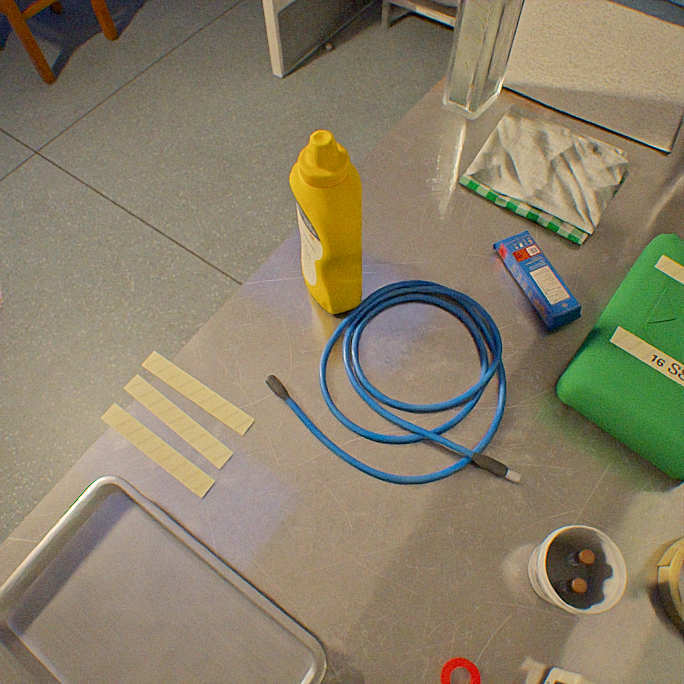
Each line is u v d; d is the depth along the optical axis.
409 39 2.217
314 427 0.480
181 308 1.618
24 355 1.551
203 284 1.657
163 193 1.833
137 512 0.451
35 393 1.495
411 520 0.448
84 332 1.584
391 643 0.406
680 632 0.404
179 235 1.747
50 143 1.962
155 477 0.467
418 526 0.446
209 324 0.538
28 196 1.841
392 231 0.589
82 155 1.928
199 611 0.415
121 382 1.508
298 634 0.392
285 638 0.406
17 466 1.397
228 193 1.828
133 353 1.550
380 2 2.349
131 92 2.086
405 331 0.531
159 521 0.432
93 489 0.443
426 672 0.396
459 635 0.407
